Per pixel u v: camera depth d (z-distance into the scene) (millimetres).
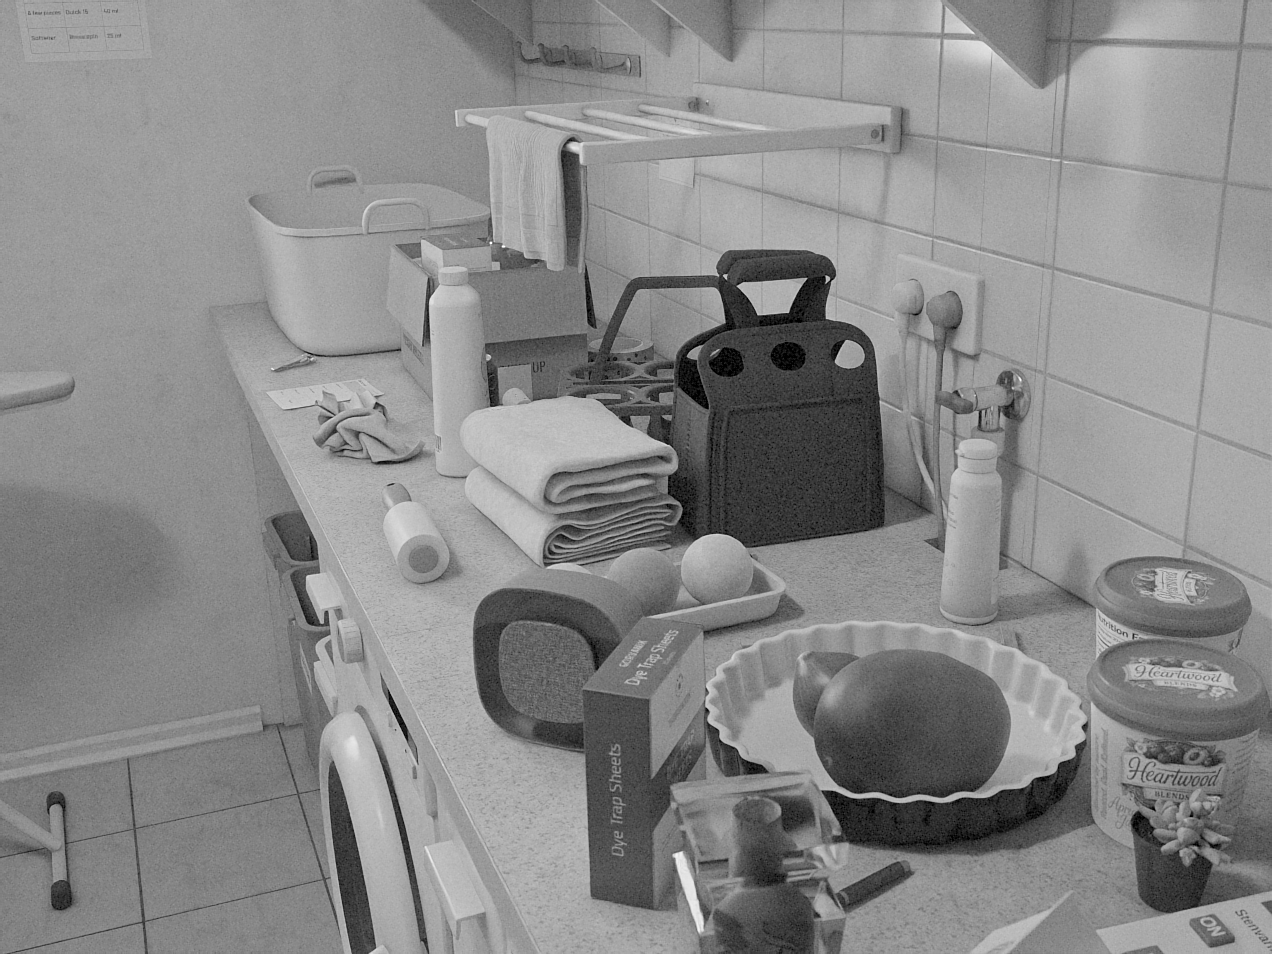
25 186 2493
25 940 2305
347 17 2608
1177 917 802
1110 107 1187
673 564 1280
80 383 2627
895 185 1518
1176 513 1181
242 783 2752
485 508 1526
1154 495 1204
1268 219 1045
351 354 2282
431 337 1655
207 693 2901
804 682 1039
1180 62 1105
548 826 981
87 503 2697
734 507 1443
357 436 1776
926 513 1544
